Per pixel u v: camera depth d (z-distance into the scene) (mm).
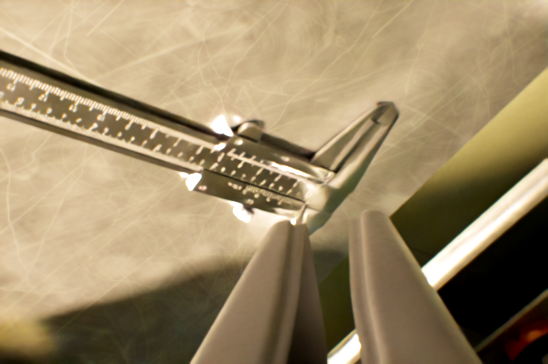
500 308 2562
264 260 57
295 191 309
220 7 237
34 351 322
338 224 342
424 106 307
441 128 322
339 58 271
